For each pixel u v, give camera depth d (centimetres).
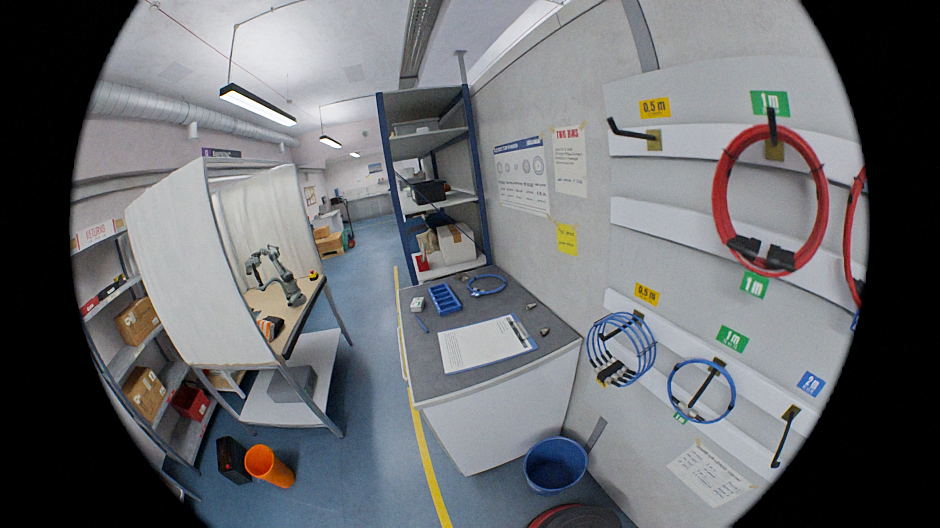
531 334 77.1
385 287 323.5
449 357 71.6
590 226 63.7
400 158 285.6
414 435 111.9
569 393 79.2
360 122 529.6
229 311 67.3
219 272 63.7
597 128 52.1
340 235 516.9
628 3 28.0
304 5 99.9
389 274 365.6
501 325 84.4
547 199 80.9
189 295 57.5
